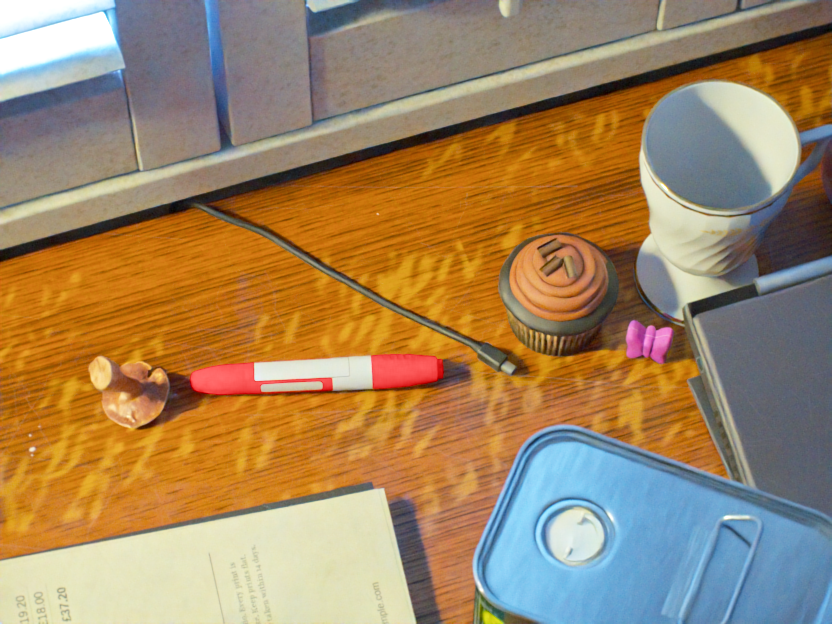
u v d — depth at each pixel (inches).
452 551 51.17
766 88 57.32
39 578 50.14
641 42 55.78
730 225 49.94
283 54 51.79
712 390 49.02
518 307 52.60
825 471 48.46
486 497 51.82
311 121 54.23
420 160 56.22
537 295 52.16
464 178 55.97
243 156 54.23
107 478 52.00
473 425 52.70
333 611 49.81
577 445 41.81
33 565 50.29
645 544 40.86
